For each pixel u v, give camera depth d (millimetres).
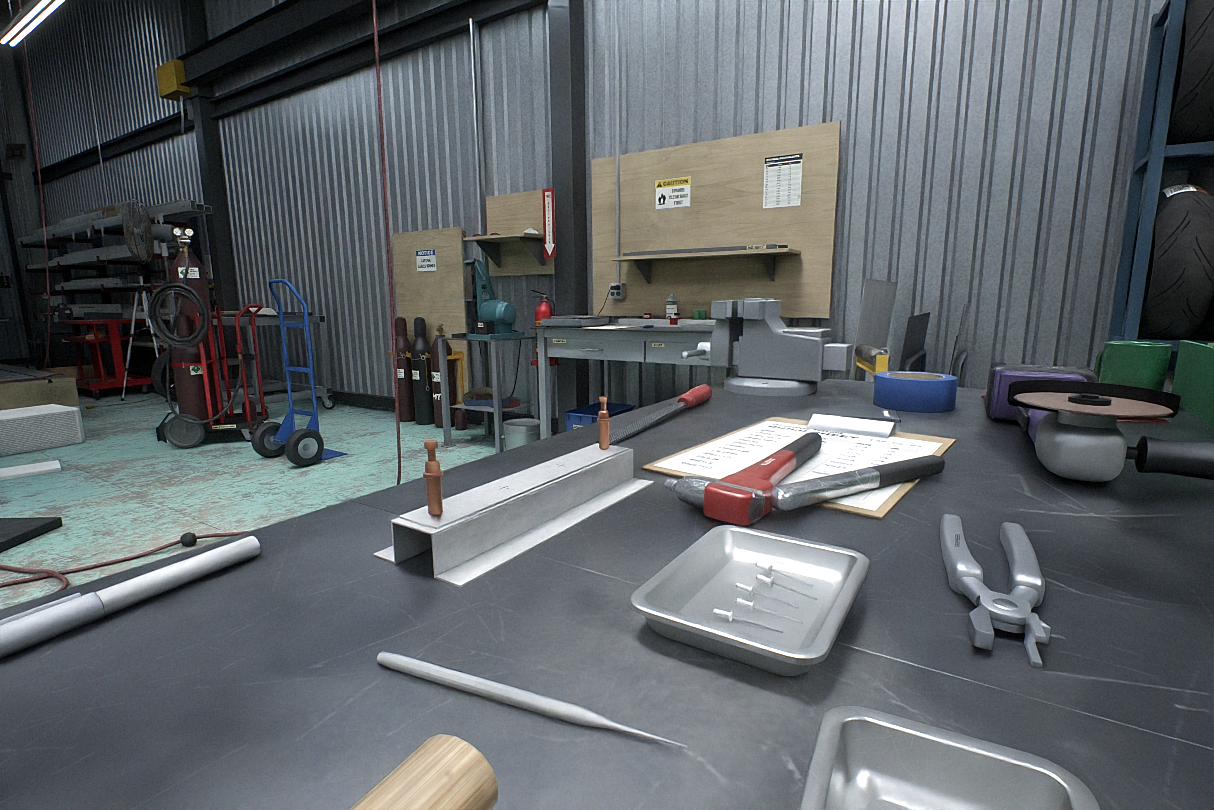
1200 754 219
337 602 337
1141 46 2534
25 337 10208
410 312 5268
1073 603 329
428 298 5112
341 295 5894
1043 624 285
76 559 2486
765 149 3387
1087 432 522
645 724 239
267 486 3463
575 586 355
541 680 267
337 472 3737
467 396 4468
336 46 5345
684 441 711
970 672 270
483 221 4636
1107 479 522
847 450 650
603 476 518
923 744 197
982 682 262
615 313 4110
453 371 5088
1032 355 2930
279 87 5897
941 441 688
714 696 255
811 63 3246
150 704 252
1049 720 238
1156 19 2328
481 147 4545
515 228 4469
